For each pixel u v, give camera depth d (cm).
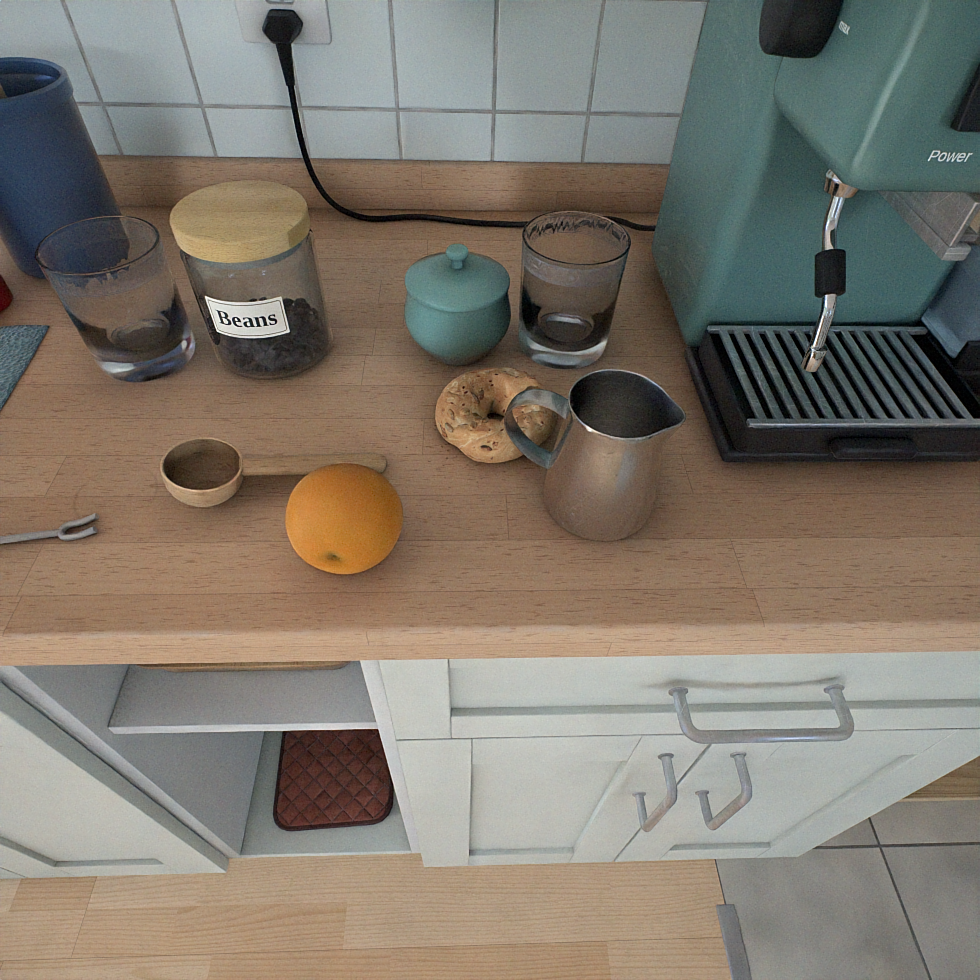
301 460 45.4
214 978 99.1
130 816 74.5
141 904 105.0
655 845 93.9
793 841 94.6
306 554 37.9
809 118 35.5
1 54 62.3
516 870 109.7
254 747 106.9
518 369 55.6
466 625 39.4
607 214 74.4
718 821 68.1
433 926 104.2
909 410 46.2
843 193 35.7
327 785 105.7
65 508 44.4
